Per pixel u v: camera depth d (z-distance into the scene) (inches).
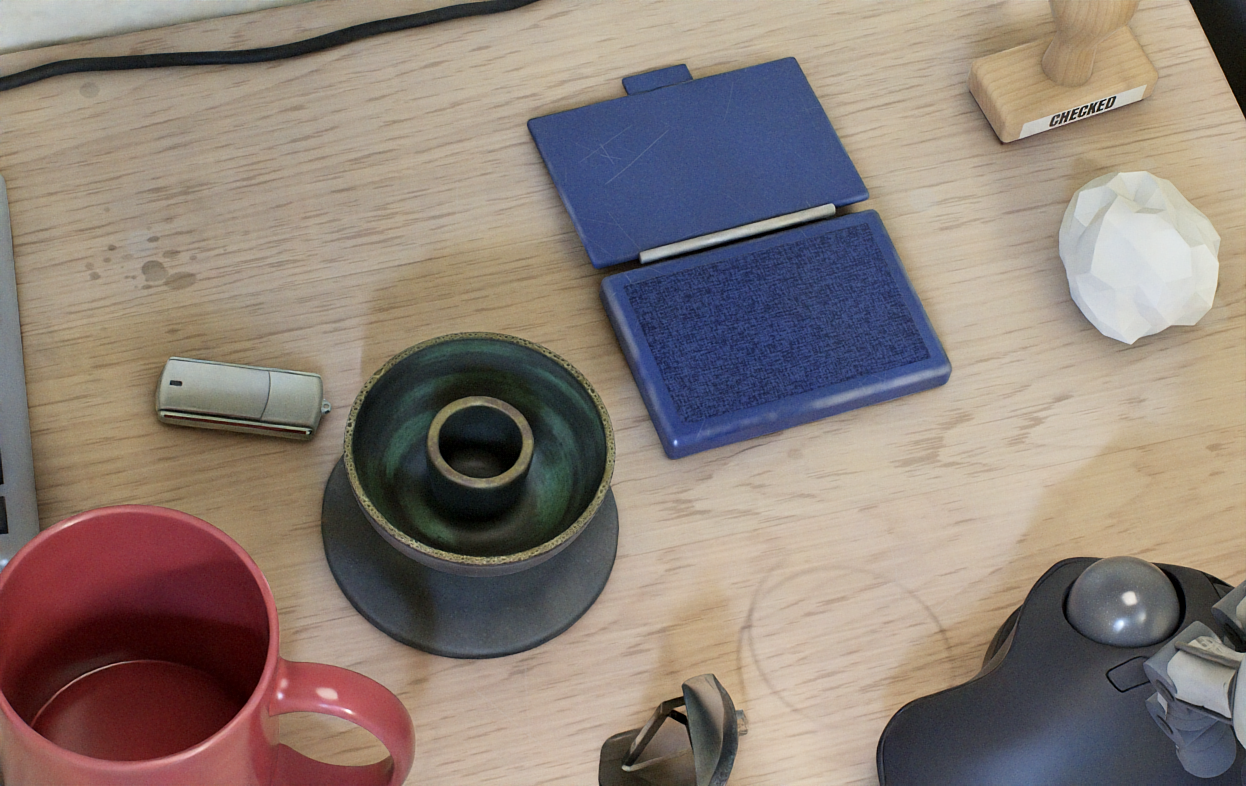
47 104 40.91
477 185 40.91
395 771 34.33
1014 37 43.12
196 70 41.43
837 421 39.57
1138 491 39.48
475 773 36.54
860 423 39.59
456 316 39.82
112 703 36.35
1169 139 42.47
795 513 38.81
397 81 41.67
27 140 40.58
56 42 41.72
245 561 33.40
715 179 40.88
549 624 37.45
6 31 41.20
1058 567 36.68
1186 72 43.11
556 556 37.91
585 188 40.65
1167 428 40.02
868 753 37.18
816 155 41.25
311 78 41.55
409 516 37.10
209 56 41.35
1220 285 41.28
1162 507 39.39
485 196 40.83
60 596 34.60
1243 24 45.94
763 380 39.20
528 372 37.50
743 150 41.22
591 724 37.02
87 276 39.58
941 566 38.62
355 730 36.67
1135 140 42.40
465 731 36.81
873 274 40.21
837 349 39.55
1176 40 43.39
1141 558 38.97
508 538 37.10
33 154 40.47
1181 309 39.93
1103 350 40.55
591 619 37.75
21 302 39.28
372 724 33.41
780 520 38.74
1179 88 42.95
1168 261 39.46
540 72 41.98
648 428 39.24
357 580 37.50
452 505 36.72
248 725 32.69
